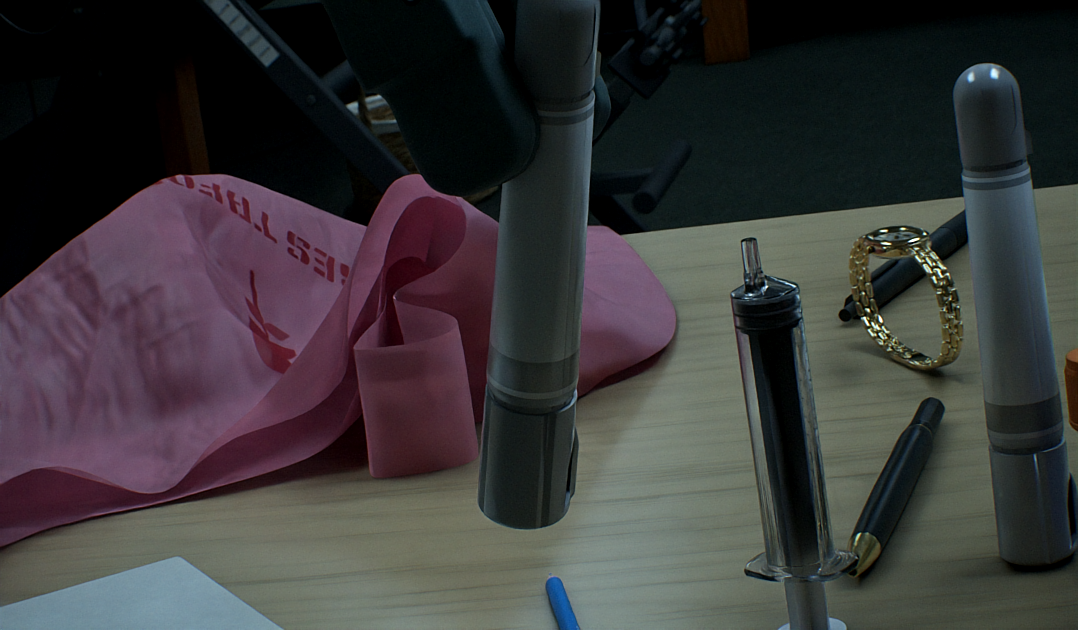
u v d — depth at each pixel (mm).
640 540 818
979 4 6228
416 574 819
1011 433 734
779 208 4579
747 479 857
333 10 591
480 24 581
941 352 916
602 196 4189
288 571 838
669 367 990
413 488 899
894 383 930
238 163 5706
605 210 4194
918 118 5112
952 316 911
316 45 6815
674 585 777
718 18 5949
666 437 911
